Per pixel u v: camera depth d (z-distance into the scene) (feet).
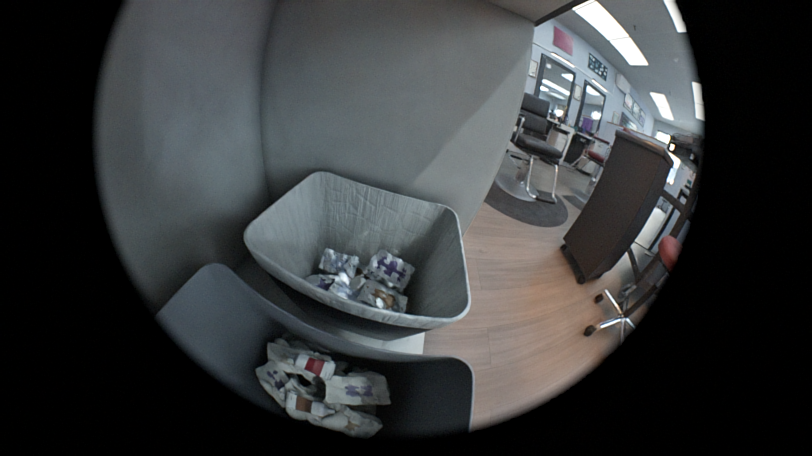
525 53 0.770
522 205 3.696
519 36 0.750
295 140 1.168
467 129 0.951
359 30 0.896
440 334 0.971
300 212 0.920
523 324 0.869
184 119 0.489
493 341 0.767
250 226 0.503
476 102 0.903
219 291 0.233
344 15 0.881
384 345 0.679
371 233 1.156
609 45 4.622
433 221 1.050
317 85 1.027
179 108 0.440
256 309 0.374
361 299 0.669
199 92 0.568
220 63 0.669
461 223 1.126
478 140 0.955
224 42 0.639
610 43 4.392
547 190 4.813
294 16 0.920
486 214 3.282
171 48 0.278
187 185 0.518
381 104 0.994
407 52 0.893
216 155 0.781
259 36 0.912
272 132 1.196
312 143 1.146
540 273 1.634
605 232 1.106
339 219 1.173
